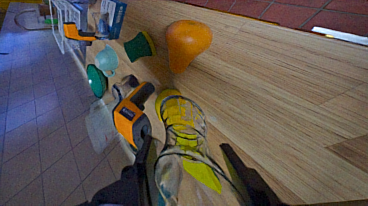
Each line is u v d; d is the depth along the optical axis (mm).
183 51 159
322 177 120
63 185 328
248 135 161
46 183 326
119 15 318
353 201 111
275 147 143
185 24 159
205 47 148
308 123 121
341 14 480
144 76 309
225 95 174
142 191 66
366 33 450
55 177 338
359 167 104
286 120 132
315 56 112
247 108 157
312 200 127
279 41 127
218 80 178
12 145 380
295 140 130
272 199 53
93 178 352
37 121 454
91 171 364
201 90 200
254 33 140
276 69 132
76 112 514
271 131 143
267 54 135
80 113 514
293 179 136
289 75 125
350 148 106
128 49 305
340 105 106
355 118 102
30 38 977
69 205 302
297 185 134
